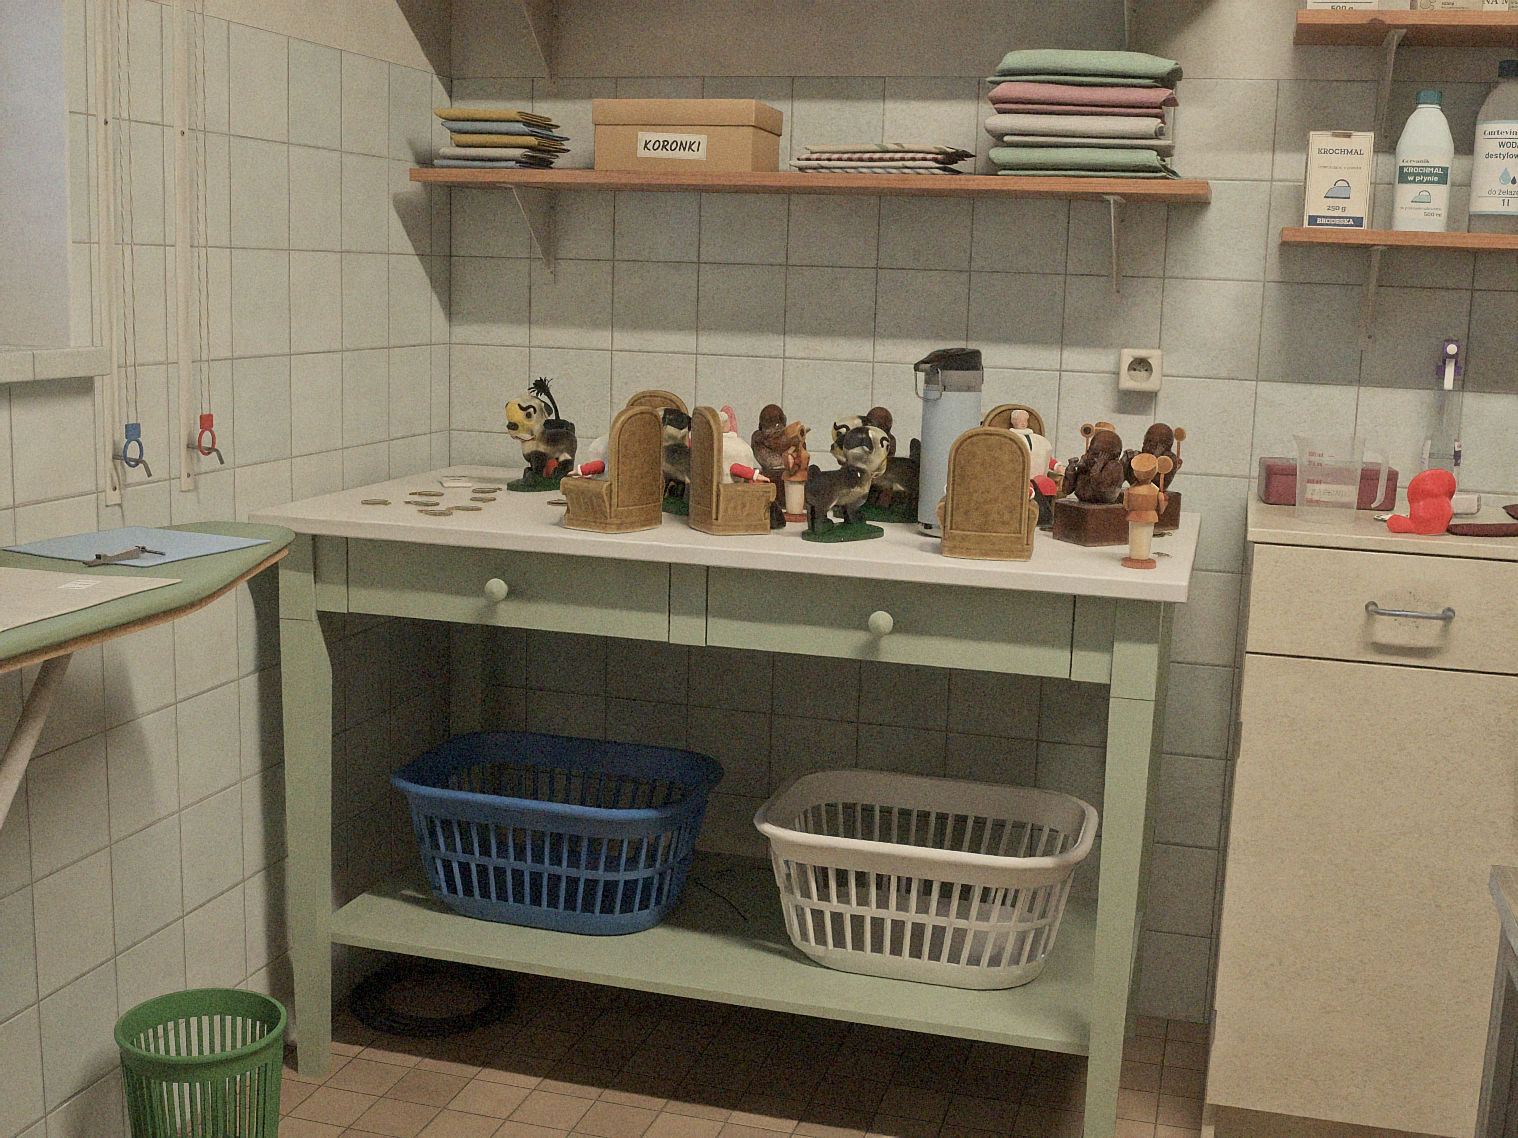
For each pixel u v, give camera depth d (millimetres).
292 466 2544
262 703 2513
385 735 2897
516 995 2865
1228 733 2745
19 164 2016
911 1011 2332
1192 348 2668
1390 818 2248
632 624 2286
